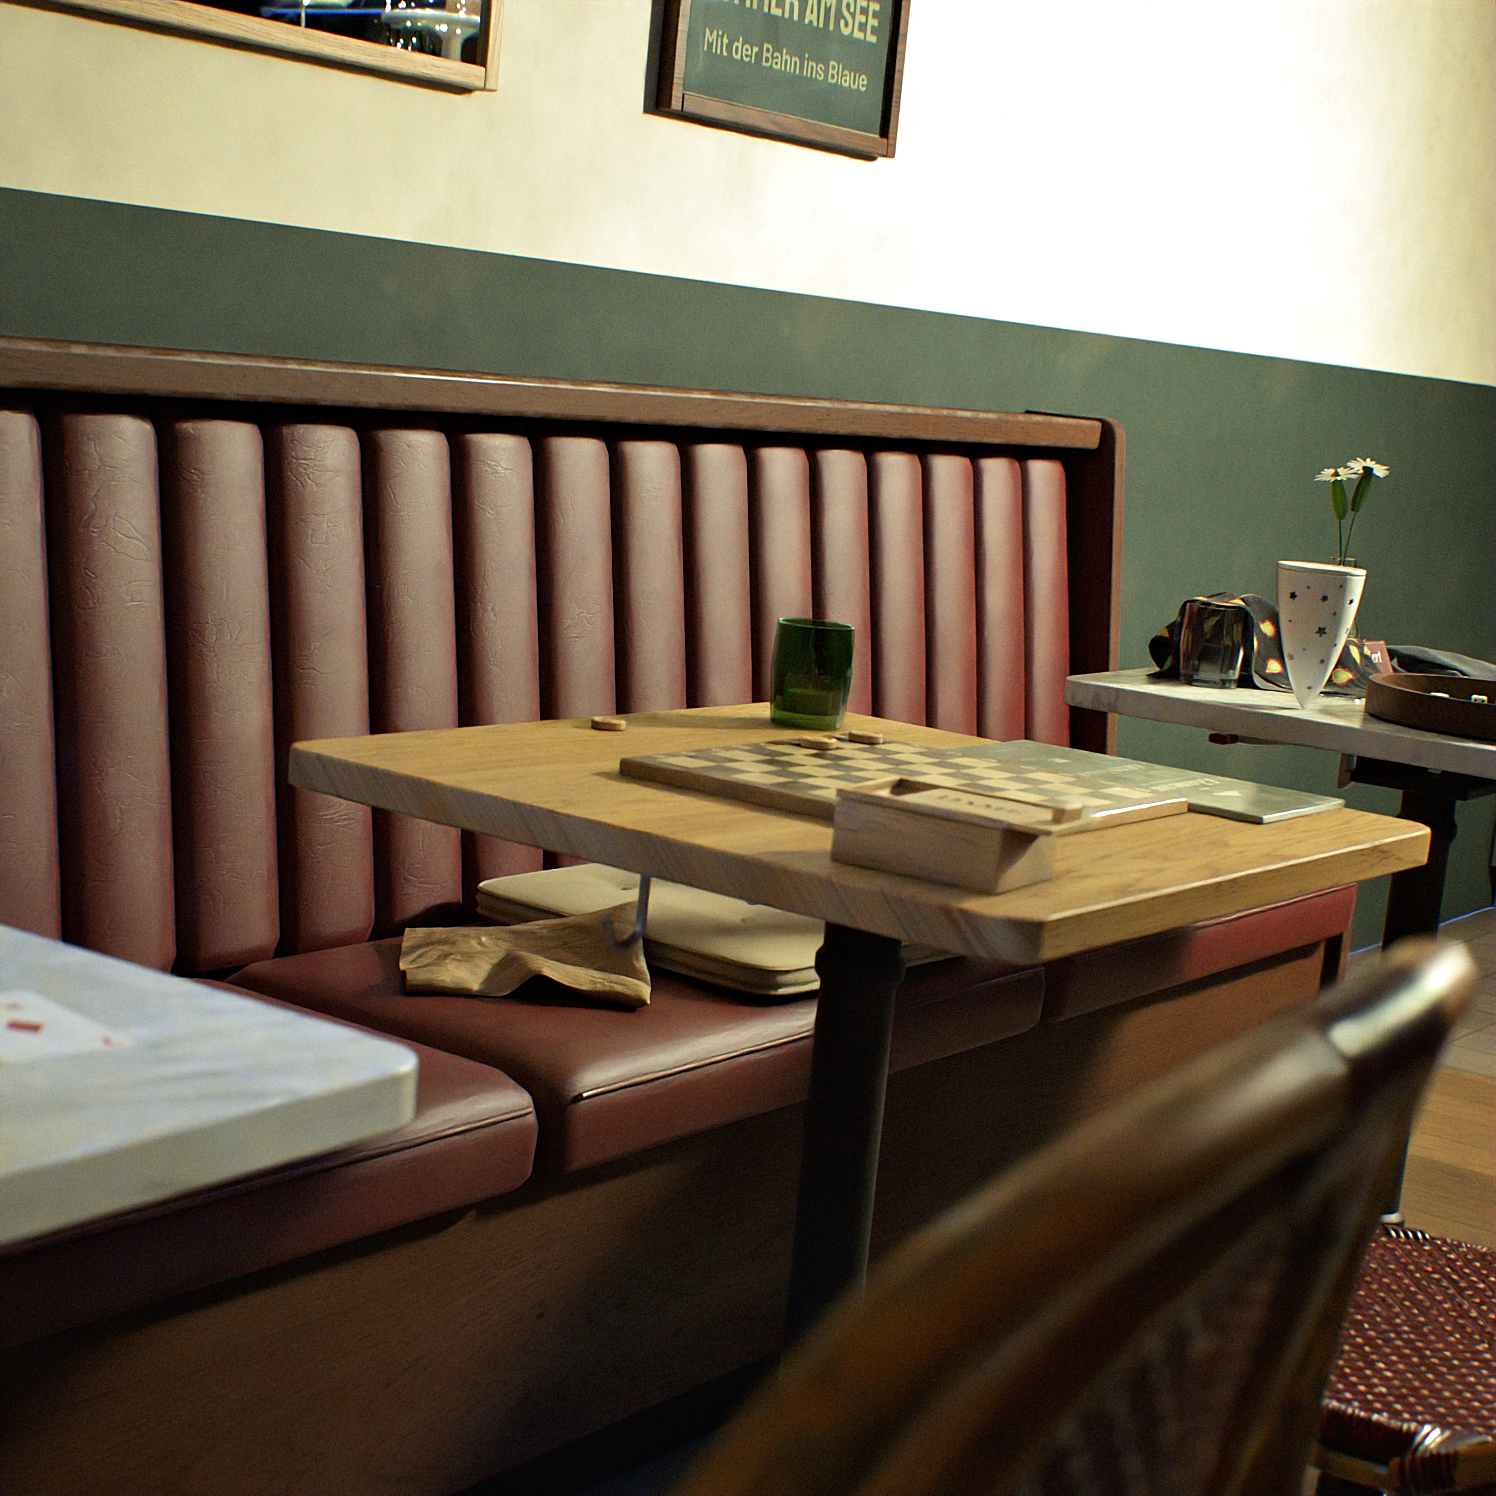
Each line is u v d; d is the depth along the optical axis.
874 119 3.245
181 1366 1.858
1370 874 1.859
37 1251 1.680
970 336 3.542
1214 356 4.150
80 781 2.241
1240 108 4.074
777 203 3.132
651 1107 2.206
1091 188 3.739
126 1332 1.808
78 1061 1.027
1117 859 1.689
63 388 2.158
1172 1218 0.421
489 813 1.704
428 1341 2.080
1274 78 4.152
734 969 2.380
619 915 2.427
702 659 2.961
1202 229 4.041
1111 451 3.616
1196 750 4.348
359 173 2.564
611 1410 2.305
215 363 2.285
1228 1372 0.570
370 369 2.444
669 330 3.005
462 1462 2.143
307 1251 1.898
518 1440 2.201
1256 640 2.836
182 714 2.338
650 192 2.934
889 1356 0.379
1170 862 1.697
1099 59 3.694
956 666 3.399
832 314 3.267
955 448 3.412
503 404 2.601
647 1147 2.228
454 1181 2.010
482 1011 2.246
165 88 2.351
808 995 2.436
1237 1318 0.557
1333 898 3.369
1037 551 3.576
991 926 1.478
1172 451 4.088
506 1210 2.133
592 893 2.551
